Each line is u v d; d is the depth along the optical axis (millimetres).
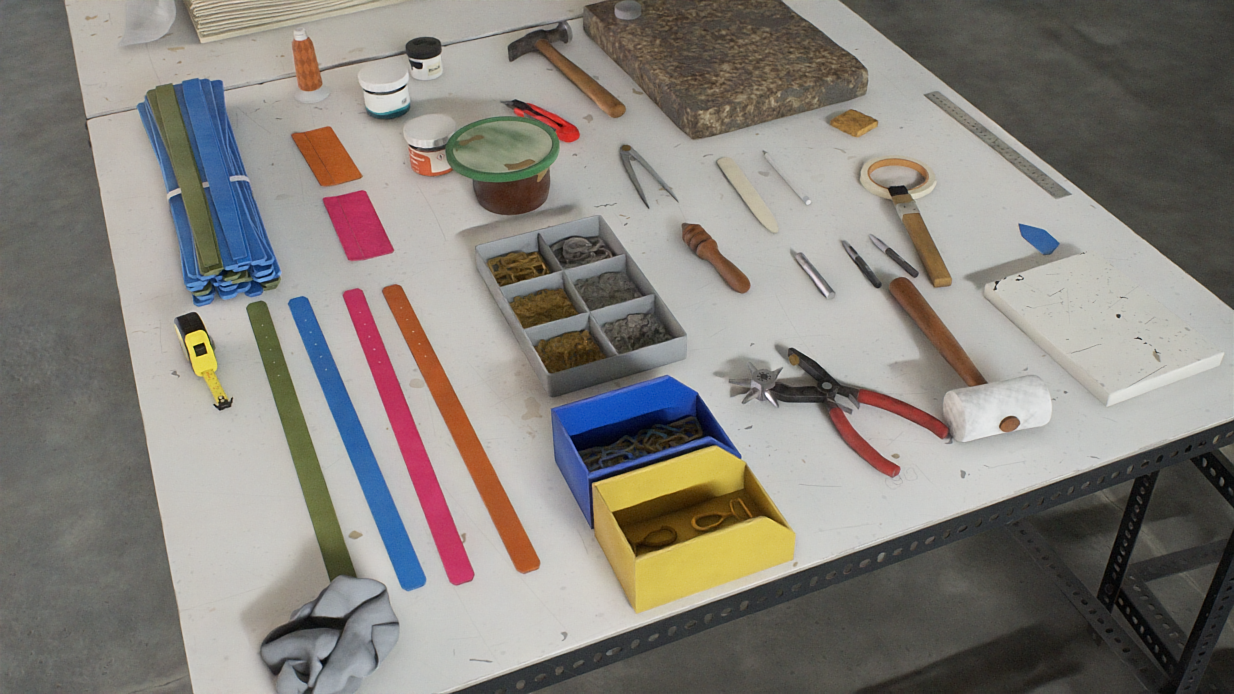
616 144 1854
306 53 1932
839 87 1906
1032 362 1466
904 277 1558
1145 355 1439
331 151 1857
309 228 1711
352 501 1329
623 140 1862
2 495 2410
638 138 1865
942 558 2232
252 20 2143
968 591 2176
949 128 1863
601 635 1190
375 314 1566
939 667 2060
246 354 1515
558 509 1312
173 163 1749
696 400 1388
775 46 1975
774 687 2040
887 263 1617
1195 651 1706
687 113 1840
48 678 2091
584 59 2055
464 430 1401
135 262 1663
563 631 1195
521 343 1499
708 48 1976
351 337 1534
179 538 1296
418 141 1757
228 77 2041
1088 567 2208
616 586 1234
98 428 2544
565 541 1279
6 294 2890
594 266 1584
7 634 2161
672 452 1268
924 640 2101
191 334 1460
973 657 2073
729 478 1305
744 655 2088
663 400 1370
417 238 1687
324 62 2071
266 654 1150
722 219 1701
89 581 2245
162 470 1371
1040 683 2032
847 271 1607
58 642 2146
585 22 2113
